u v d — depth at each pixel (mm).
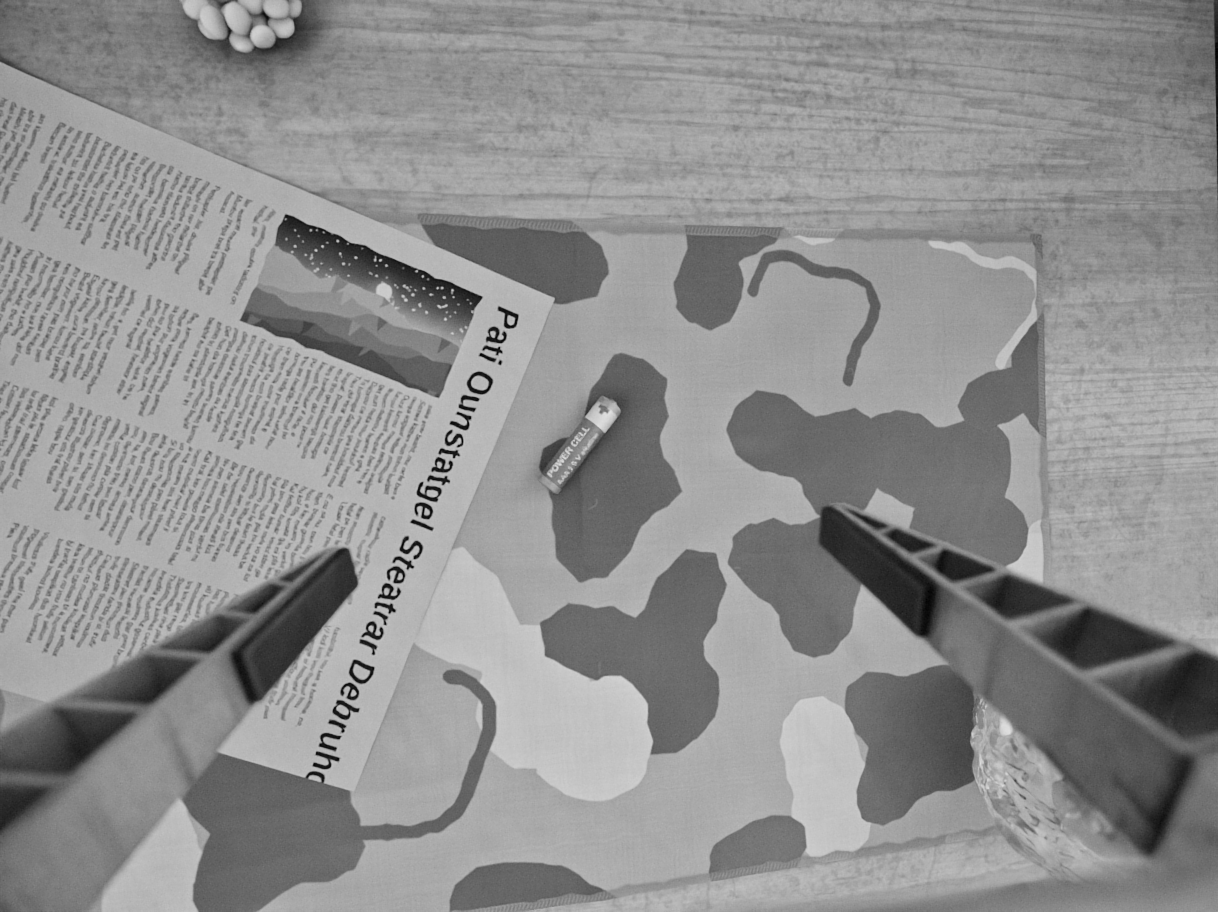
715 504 205
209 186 181
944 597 69
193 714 60
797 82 208
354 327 187
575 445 186
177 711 57
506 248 194
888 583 79
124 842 50
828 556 211
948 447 217
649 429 201
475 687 195
